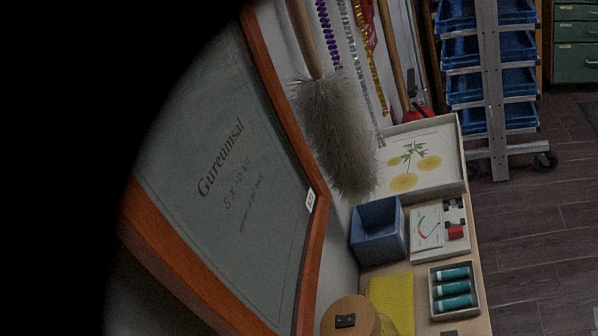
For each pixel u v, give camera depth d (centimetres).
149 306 13.3
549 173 192.4
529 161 197.4
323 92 28.5
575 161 197.2
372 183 41.8
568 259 165.9
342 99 31.6
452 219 58.6
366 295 52.8
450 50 144.7
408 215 61.0
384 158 68.0
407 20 150.3
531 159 198.3
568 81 220.7
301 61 34.0
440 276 52.9
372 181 42.3
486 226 175.5
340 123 33.3
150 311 13.4
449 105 147.7
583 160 197.6
